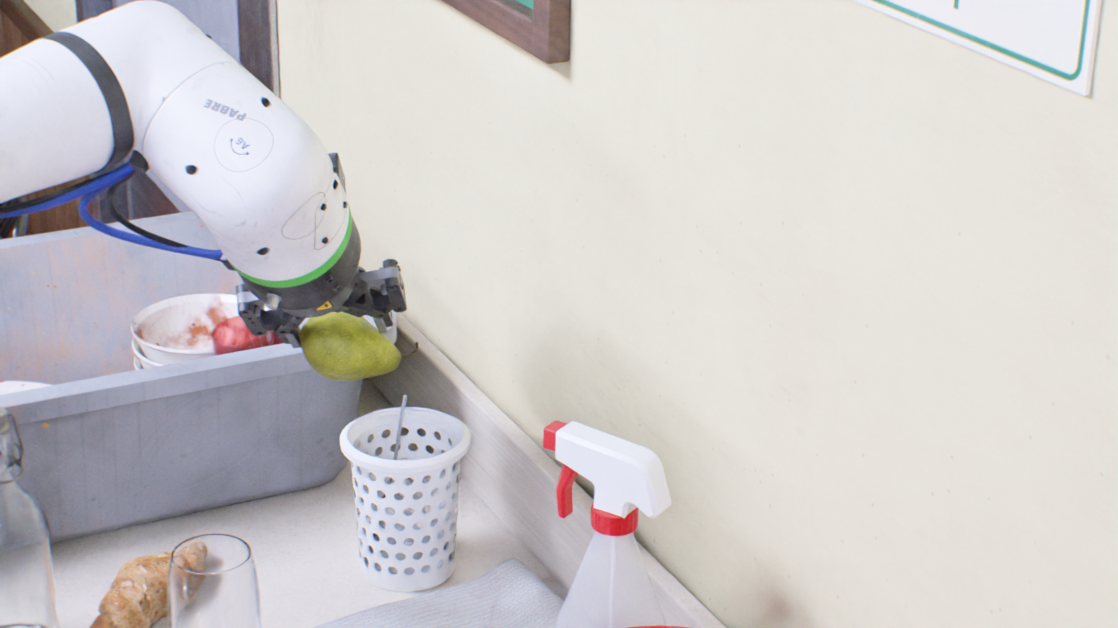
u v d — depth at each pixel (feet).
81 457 5.802
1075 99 3.544
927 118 3.953
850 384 4.373
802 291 4.489
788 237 4.505
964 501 4.057
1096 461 3.658
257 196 4.545
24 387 6.532
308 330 5.590
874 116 4.118
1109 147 3.485
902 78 4.007
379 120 6.787
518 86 5.704
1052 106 3.604
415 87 6.434
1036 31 3.585
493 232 6.049
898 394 4.209
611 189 5.275
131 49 4.666
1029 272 3.743
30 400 5.555
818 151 4.333
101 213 10.930
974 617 4.093
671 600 5.137
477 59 5.939
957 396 4.018
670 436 5.203
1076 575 3.767
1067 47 3.517
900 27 3.984
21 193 4.564
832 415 4.462
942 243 3.978
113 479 5.891
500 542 6.015
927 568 4.219
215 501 6.106
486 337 6.240
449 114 6.210
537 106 5.610
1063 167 3.605
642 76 5.011
